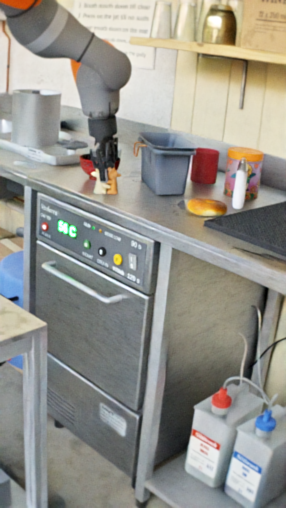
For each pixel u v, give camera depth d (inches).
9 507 57.27
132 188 65.62
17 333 48.27
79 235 63.41
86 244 62.25
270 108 70.44
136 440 64.18
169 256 55.14
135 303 59.07
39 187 66.97
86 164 65.90
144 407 62.10
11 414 81.94
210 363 69.76
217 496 63.20
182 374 66.24
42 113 79.90
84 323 65.99
